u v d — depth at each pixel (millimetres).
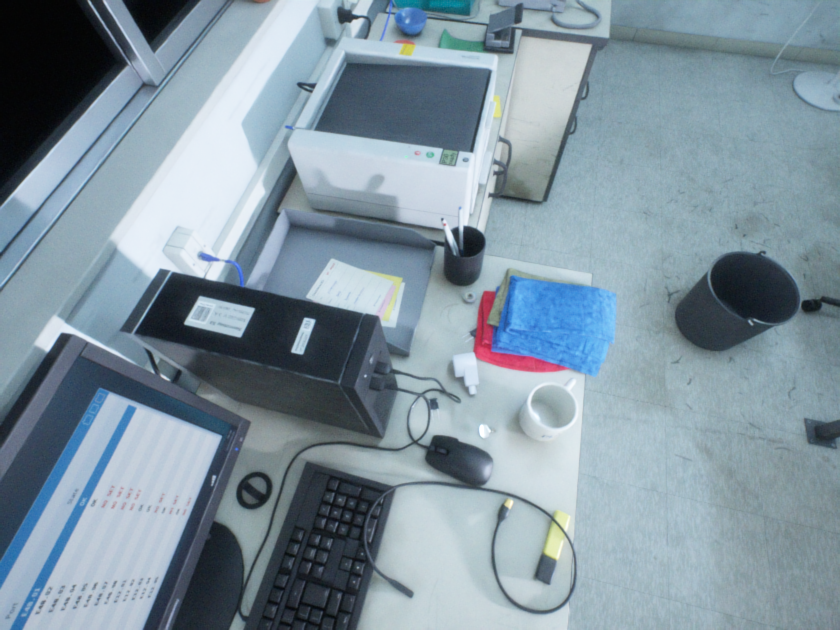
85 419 396
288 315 507
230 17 819
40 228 582
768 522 1323
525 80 1421
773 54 2374
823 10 2162
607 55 2416
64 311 535
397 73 913
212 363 529
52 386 364
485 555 644
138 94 711
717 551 1288
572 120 1511
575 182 1978
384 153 777
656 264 1765
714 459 1410
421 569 636
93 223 590
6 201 557
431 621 607
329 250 901
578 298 789
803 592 1238
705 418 1472
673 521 1327
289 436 729
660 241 1818
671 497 1359
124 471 443
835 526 1315
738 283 1577
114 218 594
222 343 491
